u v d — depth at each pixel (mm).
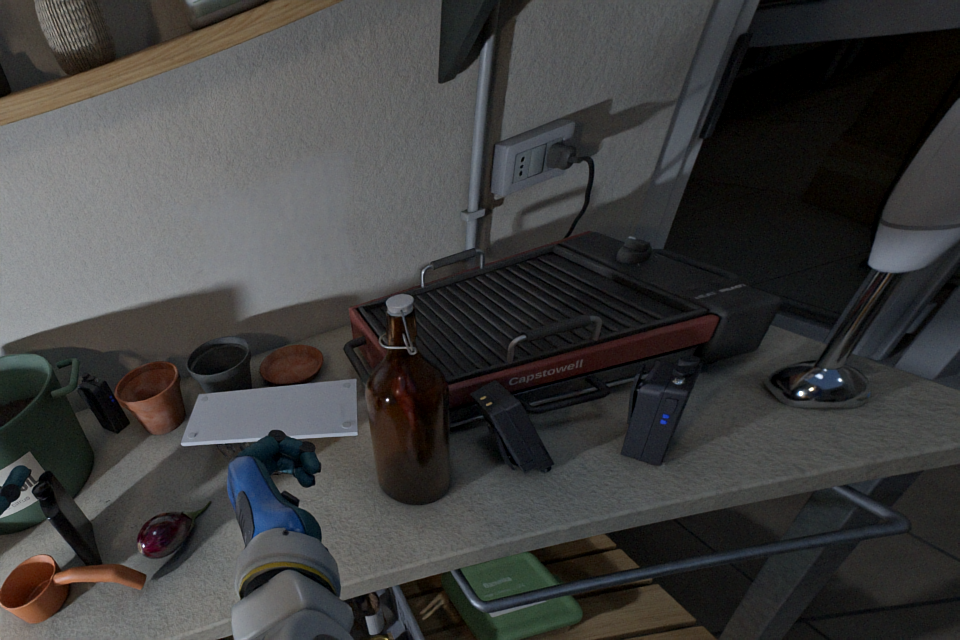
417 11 730
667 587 1272
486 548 565
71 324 917
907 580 1210
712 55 849
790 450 575
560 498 586
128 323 933
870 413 590
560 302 730
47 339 927
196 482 761
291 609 254
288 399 681
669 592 1264
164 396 815
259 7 543
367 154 825
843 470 554
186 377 1012
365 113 789
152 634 588
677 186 975
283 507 314
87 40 578
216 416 696
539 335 615
